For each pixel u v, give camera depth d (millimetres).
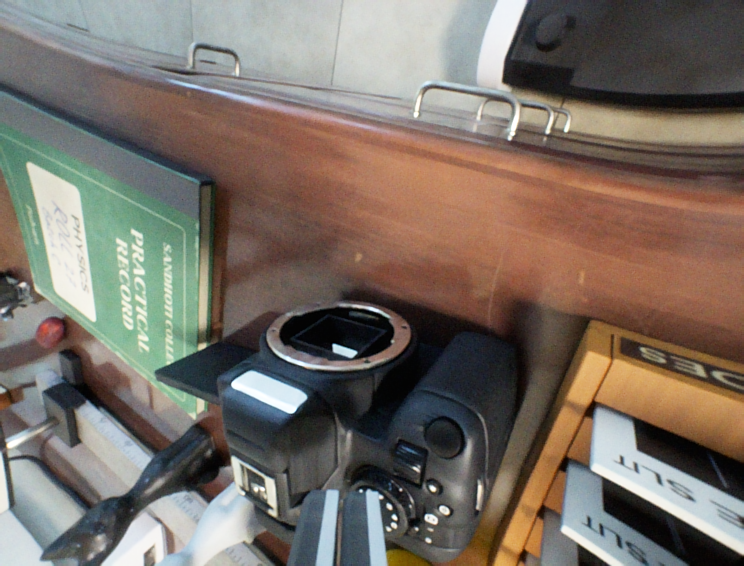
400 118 323
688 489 118
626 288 151
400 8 971
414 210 188
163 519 415
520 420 191
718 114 757
